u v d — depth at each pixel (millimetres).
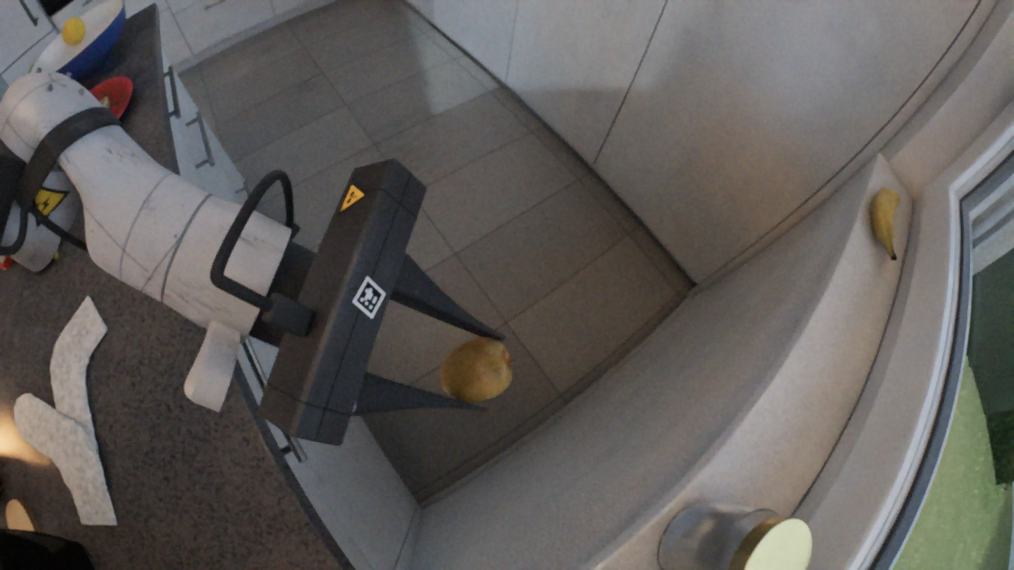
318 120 1685
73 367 307
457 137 1632
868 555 85
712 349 575
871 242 321
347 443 708
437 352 1216
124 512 245
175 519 252
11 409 269
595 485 420
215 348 166
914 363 167
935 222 244
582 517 352
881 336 261
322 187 1511
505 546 395
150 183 164
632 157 1230
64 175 146
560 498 454
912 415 132
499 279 1336
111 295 361
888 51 366
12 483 218
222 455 291
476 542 466
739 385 366
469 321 271
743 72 720
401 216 173
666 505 219
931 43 265
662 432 429
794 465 215
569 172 1553
